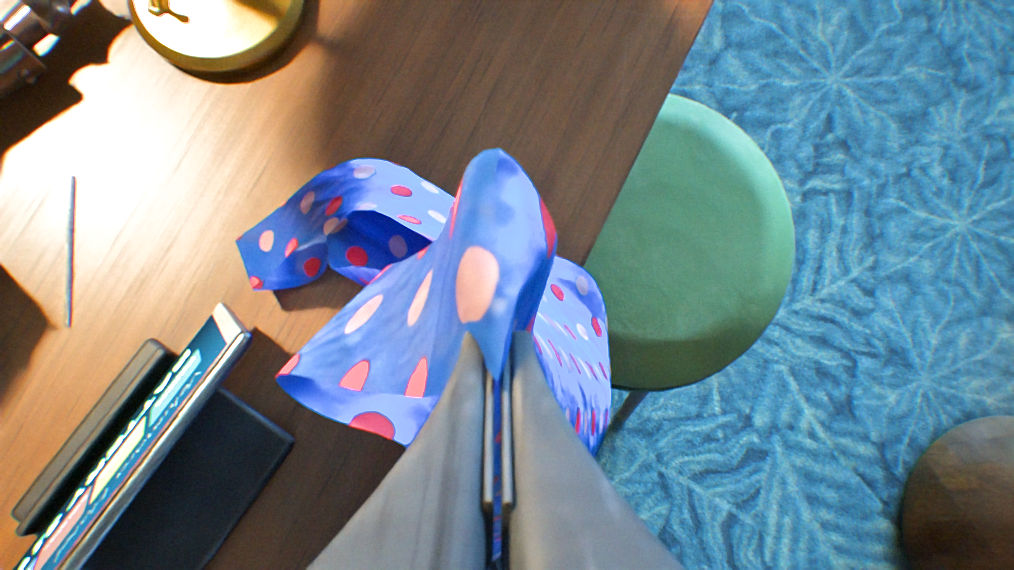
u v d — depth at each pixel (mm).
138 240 573
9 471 541
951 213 1560
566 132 601
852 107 1590
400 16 612
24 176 577
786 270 853
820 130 1579
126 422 525
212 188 582
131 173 581
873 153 1575
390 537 85
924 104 1598
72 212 572
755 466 1459
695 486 1448
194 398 375
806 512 1448
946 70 1613
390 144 594
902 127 1588
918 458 1474
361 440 555
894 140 1582
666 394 1474
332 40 606
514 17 616
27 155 580
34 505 513
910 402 1492
